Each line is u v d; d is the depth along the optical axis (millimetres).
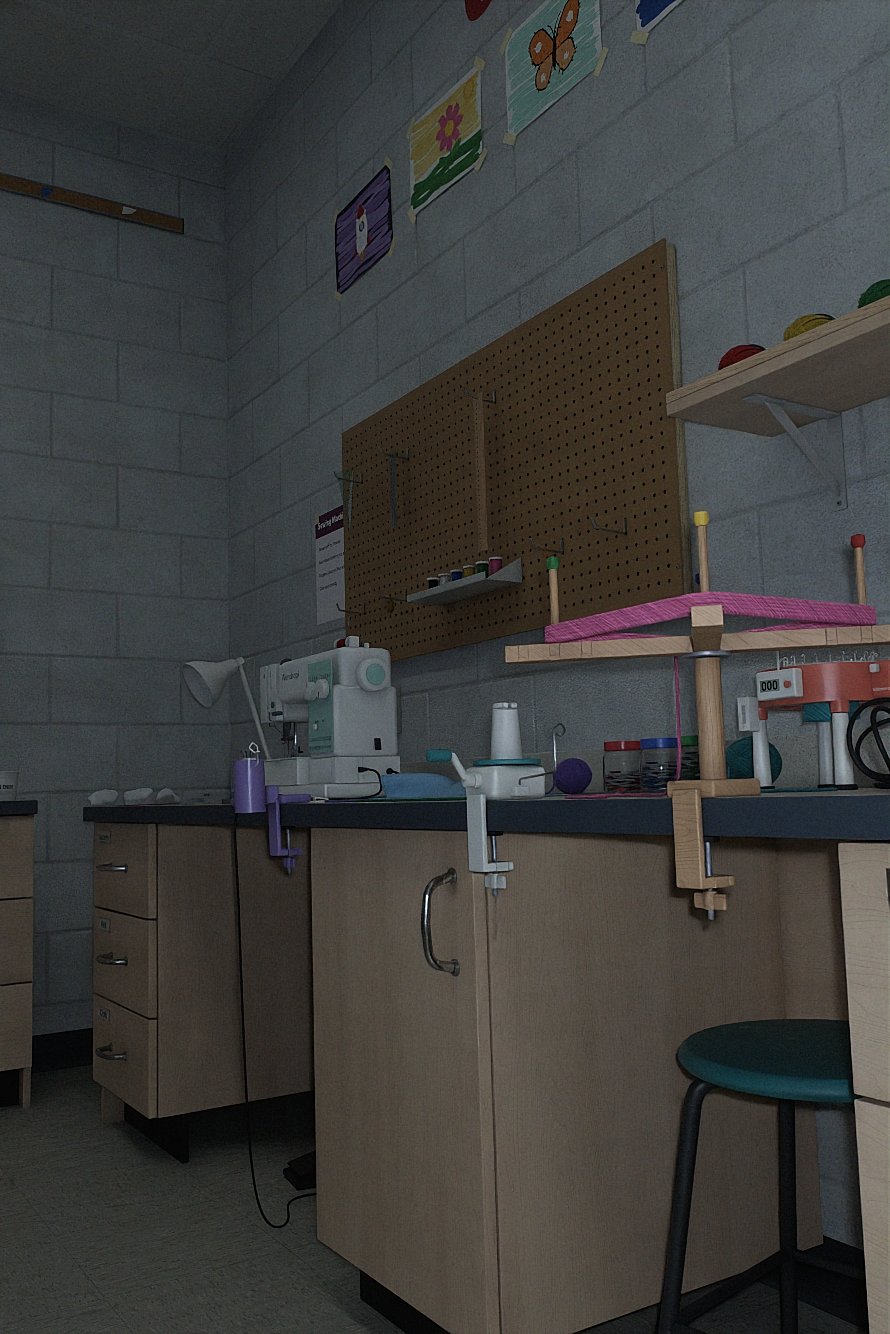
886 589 1583
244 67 3376
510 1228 1336
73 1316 1675
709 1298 1282
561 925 1423
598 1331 1581
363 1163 1565
